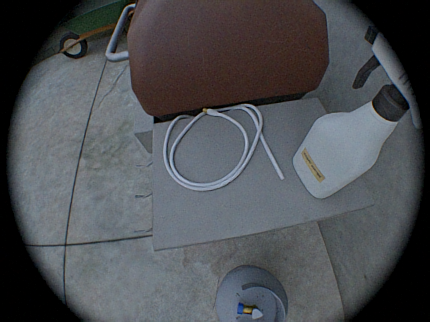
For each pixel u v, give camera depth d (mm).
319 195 291
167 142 382
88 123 1634
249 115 406
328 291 908
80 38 1923
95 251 1096
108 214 1210
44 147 1548
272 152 357
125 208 1224
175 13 285
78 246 1114
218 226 299
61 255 1086
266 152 358
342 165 212
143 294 970
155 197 330
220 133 388
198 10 286
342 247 854
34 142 1594
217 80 354
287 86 393
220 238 290
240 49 320
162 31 288
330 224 947
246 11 289
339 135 202
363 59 551
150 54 306
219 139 381
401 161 483
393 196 529
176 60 319
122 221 1182
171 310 925
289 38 314
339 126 202
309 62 349
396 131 486
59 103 1831
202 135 389
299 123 386
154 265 1045
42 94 1969
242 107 407
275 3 288
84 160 1438
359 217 713
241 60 334
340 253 875
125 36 2406
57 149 1520
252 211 307
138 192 1273
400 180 495
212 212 311
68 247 1112
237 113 411
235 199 318
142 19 290
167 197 329
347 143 195
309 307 881
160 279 1006
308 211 299
